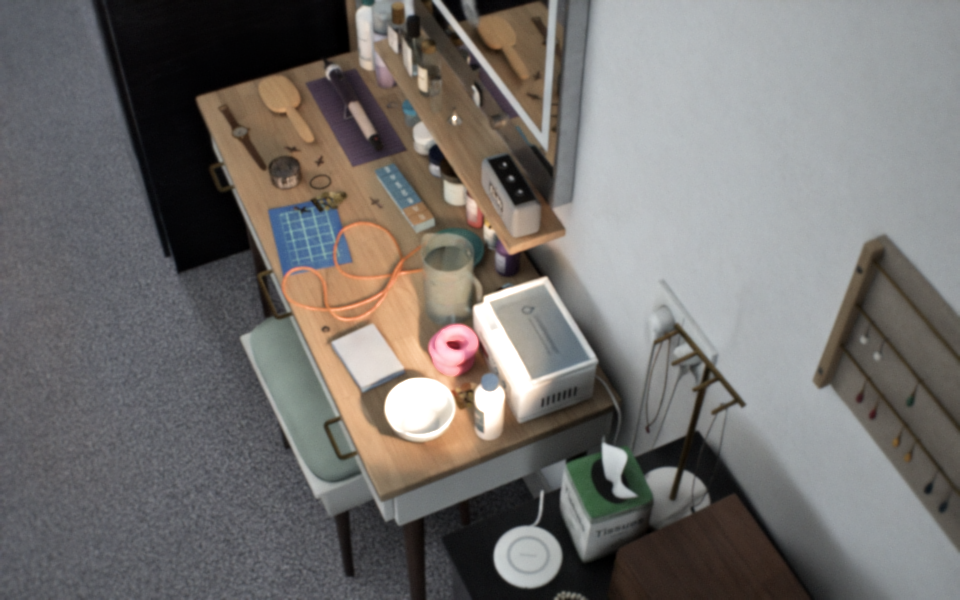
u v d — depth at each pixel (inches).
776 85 48.98
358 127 93.69
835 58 44.45
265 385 92.90
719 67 52.81
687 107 56.89
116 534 102.09
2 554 100.34
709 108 54.94
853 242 47.53
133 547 101.28
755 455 62.37
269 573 99.96
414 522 78.28
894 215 44.31
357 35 96.69
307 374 91.04
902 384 46.57
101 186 131.54
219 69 106.02
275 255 84.57
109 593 98.23
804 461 57.46
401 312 81.14
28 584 98.48
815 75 46.09
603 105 65.80
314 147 92.26
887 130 42.95
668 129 59.52
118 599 97.88
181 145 110.47
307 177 89.98
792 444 58.08
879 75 42.27
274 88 95.36
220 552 101.20
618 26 60.76
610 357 77.70
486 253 84.87
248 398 112.22
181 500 104.60
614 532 59.39
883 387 47.96
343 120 94.25
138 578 99.28
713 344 62.85
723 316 60.70
